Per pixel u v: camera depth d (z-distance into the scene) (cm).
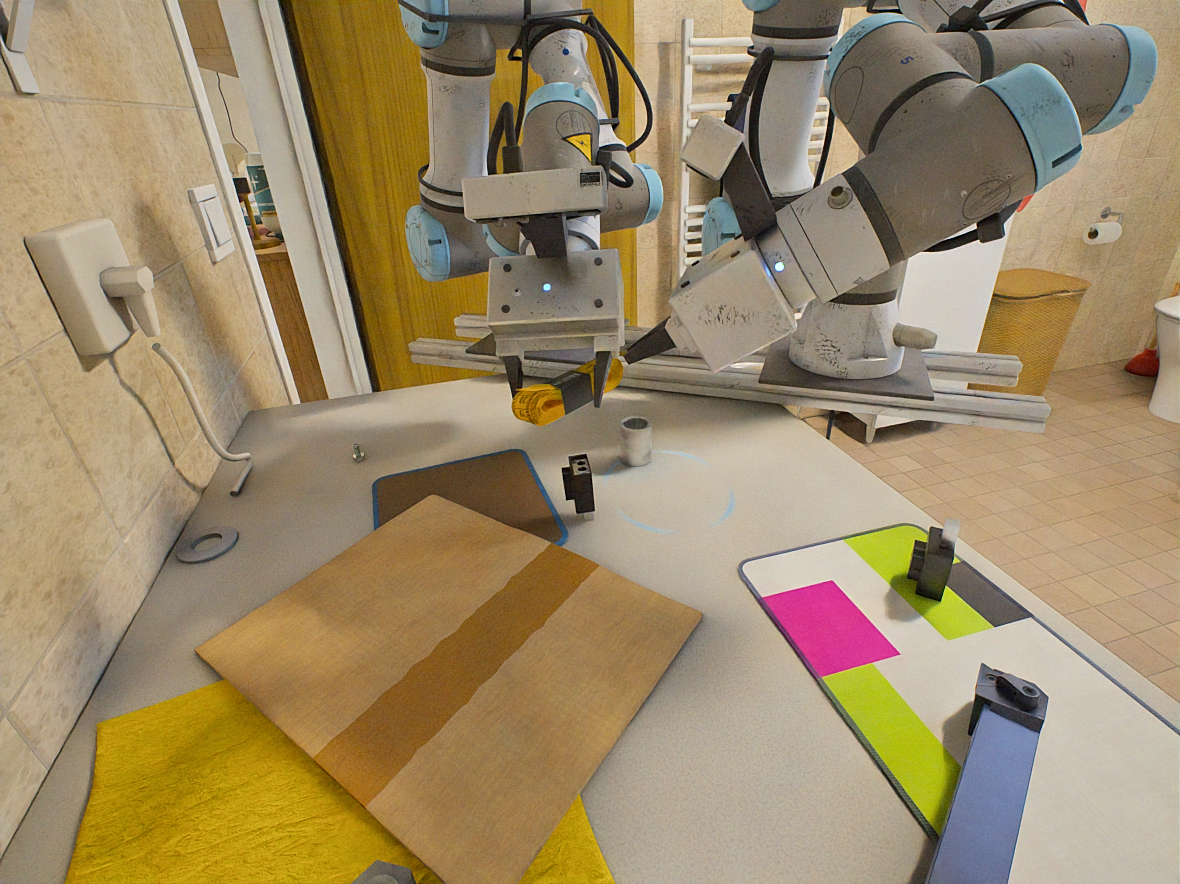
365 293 176.3
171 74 70.0
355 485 59.0
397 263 174.7
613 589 43.7
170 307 59.4
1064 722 33.2
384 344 184.3
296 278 170.7
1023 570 169.3
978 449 228.0
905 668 36.8
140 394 50.9
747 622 40.9
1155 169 249.3
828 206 32.7
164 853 29.4
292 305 183.7
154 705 37.1
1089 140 234.1
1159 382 241.3
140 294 45.5
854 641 38.8
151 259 57.1
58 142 45.3
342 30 147.4
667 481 57.0
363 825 30.2
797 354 70.9
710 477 57.2
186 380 51.4
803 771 31.6
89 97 50.9
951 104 30.7
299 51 149.4
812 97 53.5
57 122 45.5
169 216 62.8
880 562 45.3
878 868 27.5
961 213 31.0
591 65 163.6
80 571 39.5
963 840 25.9
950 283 205.1
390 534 50.5
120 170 54.0
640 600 42.7
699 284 33.8
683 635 39.6
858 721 33.8
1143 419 242.5
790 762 32.1
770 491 54.7
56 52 47.1
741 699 35.6
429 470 60.4
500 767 32.0
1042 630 38.9
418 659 38.6
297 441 67.9
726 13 179.3
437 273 69.7
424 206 67.6
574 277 42.5
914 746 32.4
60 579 37.5
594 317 41.5
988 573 44.0
